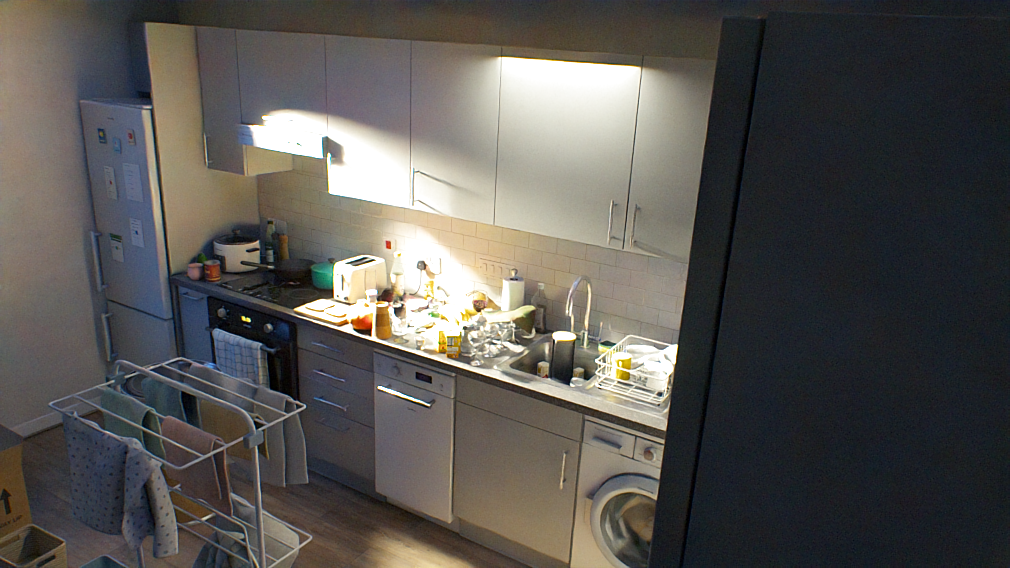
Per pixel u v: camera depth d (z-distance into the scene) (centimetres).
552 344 329.3
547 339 332.2
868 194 29.8
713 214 33.4
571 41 303.9
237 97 364.1
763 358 33.7
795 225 31.5
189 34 364.5
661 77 255.5
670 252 270.3
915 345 30.3
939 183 28.4
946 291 29.2
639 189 270.1
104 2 382.0
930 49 27.4
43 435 395.4
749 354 34.0
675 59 251.5
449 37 332.7
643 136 264.2
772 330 33.2
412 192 318.3
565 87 274.6
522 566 320.0
